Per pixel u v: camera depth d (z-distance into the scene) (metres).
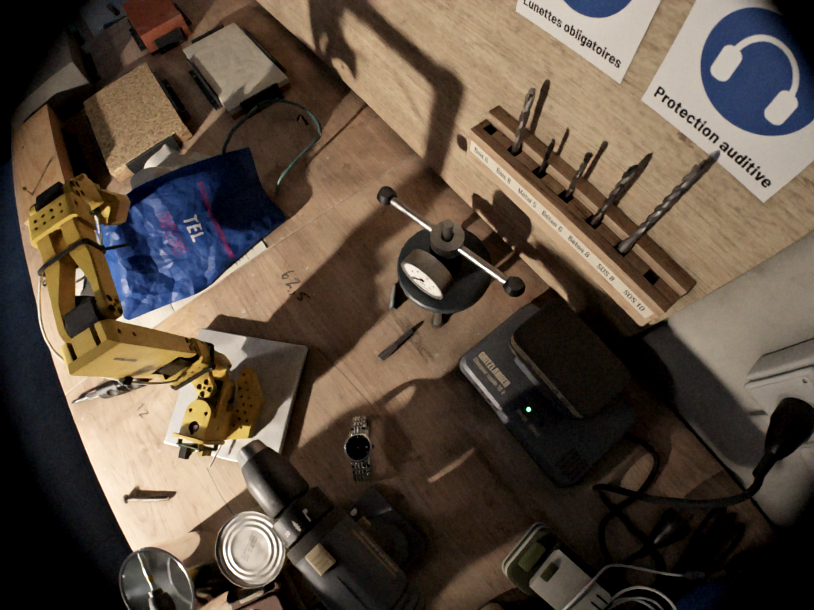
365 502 0.451
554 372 0.415
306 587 0.431
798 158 0.196
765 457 0.261
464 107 0.455
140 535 0.448
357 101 0.720
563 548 0.415
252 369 0.508
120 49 0.818
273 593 0.394
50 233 0.303
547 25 0.289
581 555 0.441
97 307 0.289
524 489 0.473
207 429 0.423
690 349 0.414
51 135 0.626
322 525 0.295
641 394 0.514
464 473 0.481
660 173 0.291
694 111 0.237
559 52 0.298
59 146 0.633
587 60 0.282
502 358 0.496
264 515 0.374
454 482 0.477
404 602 0.275
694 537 0.437
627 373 0.414
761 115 0.201
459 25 0.371
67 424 1.319
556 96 0.331
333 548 0.287
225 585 0.403
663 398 0.518
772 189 0.221
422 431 0.501
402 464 0.486
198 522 0.458
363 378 0.527
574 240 0.371
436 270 0.422
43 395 1.358
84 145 0.702
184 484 0.475
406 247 0.505
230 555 0.361
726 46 0.194
